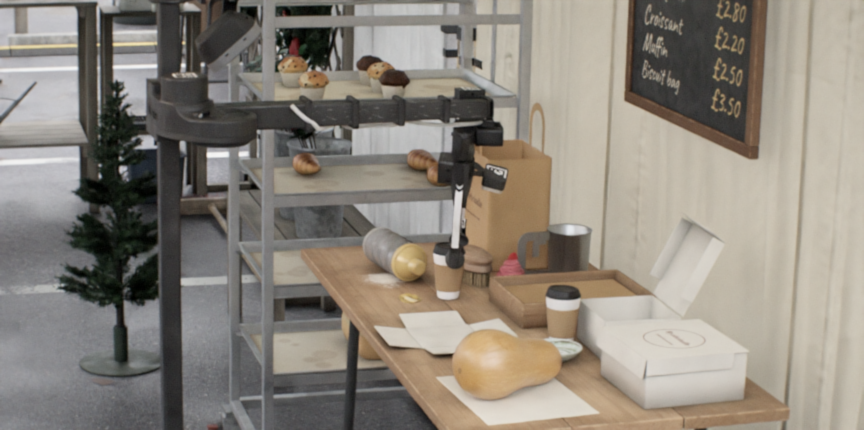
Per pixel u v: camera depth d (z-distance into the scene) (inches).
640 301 131.97
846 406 116.27
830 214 117.90
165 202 126.58
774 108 126.73
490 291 139.81
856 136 113.91
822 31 117.96
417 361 125.09
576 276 141.88
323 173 176.36
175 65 124.49
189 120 120.09
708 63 131.36
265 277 163.28
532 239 145.03
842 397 116.78
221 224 277.24
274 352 176.32
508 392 116.60
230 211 180.09
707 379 117.24
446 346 128.33
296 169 174.87
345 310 138.71
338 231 209.12
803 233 122.45
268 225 162.20
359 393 188.64
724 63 128.68
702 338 120.19
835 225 117.21
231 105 125.08
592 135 161.75
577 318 128.99
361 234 211.44
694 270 125.87
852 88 114.16
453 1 181.00
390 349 127.61
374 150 239.16
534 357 117.98
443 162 134.89
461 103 130.47
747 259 132.39
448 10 198.16
